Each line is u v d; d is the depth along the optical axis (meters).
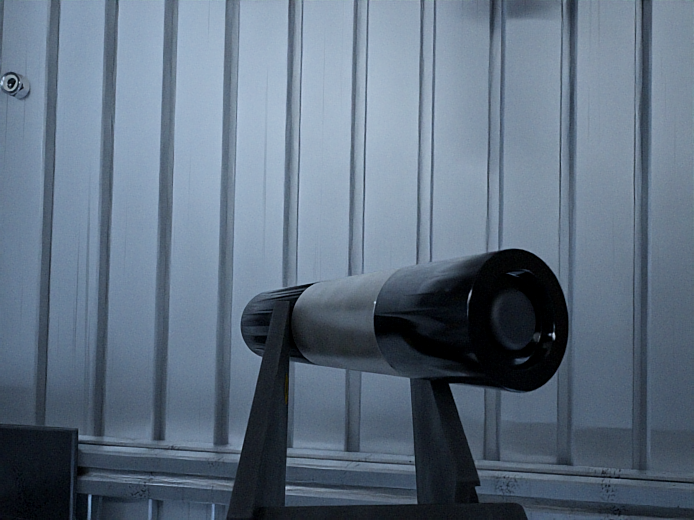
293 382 0.365
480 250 0.351
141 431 0.376
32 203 0.392
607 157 0.343
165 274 0.390
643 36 0.352
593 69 0.346
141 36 0.385
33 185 0.392
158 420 0.383
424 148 0.370
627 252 0.340
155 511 0.381
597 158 0.344
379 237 0.360
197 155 0.377
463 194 0.354
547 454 0.342
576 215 0.345
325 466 0.330
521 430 0.345
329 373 0.361
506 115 0.352
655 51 0.342
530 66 0.351
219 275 0.374
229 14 0.383
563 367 0.354
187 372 0.374
